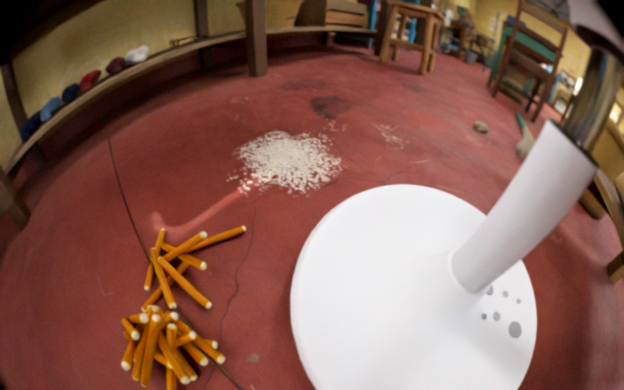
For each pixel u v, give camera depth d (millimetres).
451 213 317
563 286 247
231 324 225
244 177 376
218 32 932
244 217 321
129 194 343
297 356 209
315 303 222
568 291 238
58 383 96
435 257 270
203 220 314
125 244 274
